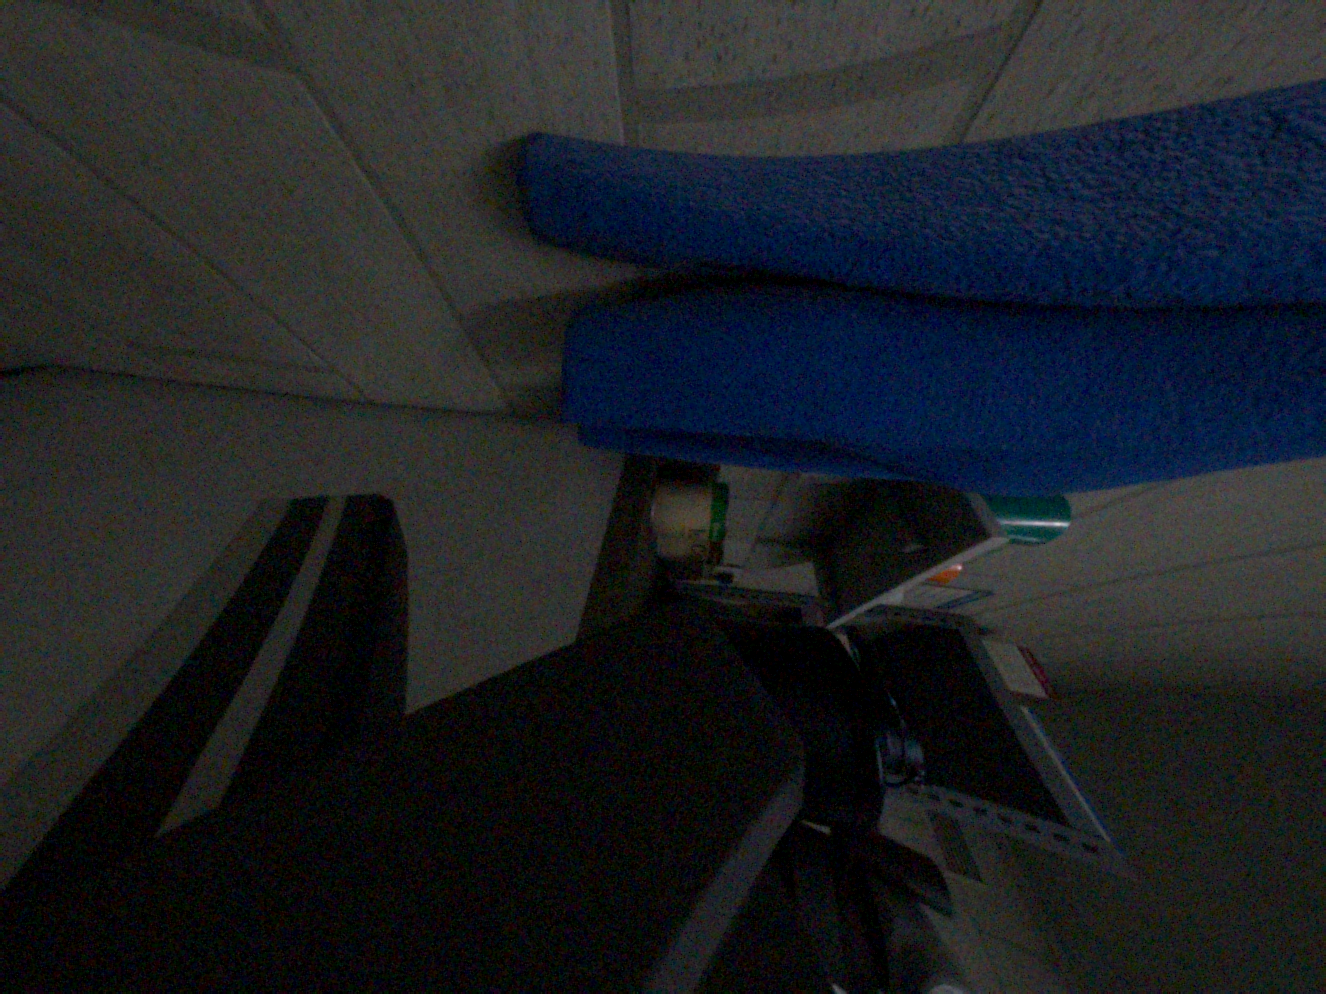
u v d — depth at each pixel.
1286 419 0.221
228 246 0.354
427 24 0.230
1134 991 1.351
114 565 0.344
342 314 0.387
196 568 0.338
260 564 0.050
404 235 0.315
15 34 0.284
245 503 0.383
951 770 0.984
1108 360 0.218
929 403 0.227
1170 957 1.263
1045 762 0.763
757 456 0.323
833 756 0.316
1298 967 1.088
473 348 0.396
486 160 0.265
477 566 0.327
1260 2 0.217
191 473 0.410
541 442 0.437
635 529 0.348
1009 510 0.384
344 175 0.291
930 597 0.851
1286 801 1.053
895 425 0.231
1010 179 0.193
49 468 0.415
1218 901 1.163
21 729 0.275
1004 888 1.565
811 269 0.195
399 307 0.368
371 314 0.380
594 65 0.226
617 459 0.414
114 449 0.432
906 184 0.196
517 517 0.362
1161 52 0.223
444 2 0.224
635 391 0.239
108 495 0.392
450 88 0.245
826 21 0.210
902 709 0.363
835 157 0.215
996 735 0.860
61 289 0.429
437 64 0.239
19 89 0.305
